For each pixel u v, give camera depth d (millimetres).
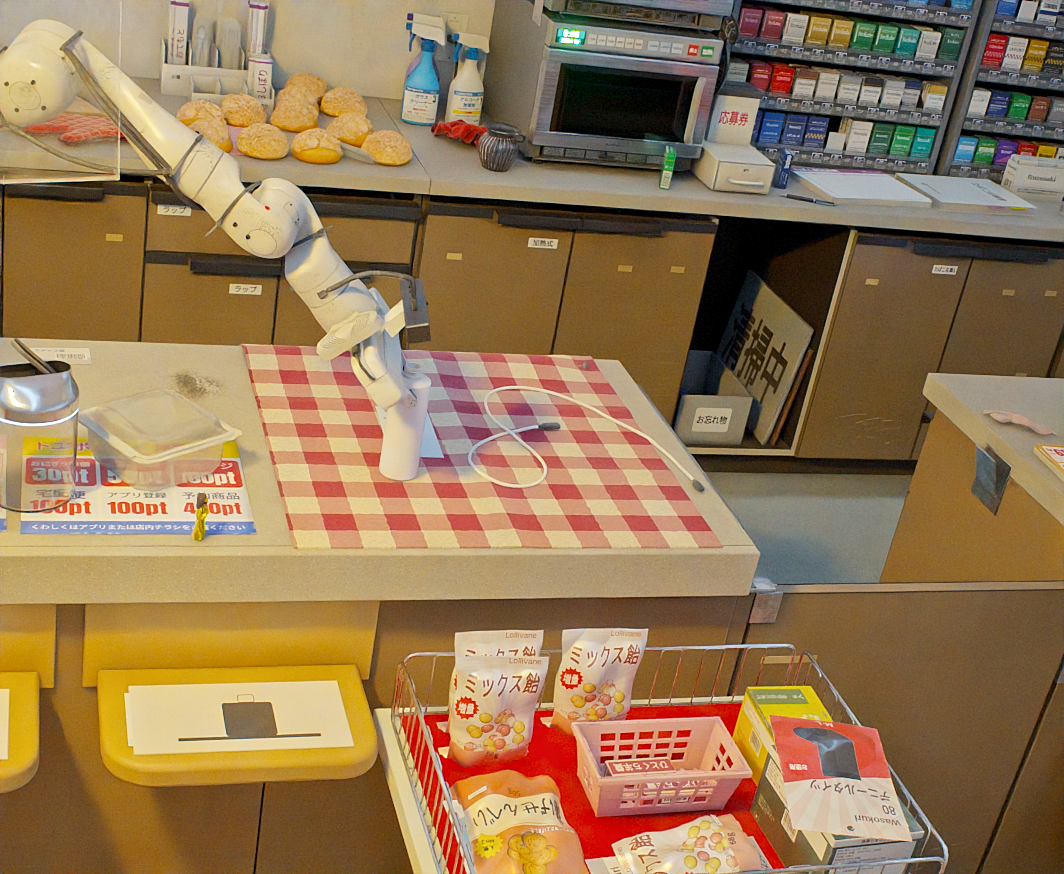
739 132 3683
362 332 1863
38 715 1787
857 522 3905
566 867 1668
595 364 2491
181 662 1903
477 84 3683
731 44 3495
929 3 3791
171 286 3311
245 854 2091
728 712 2053
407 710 1959
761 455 4040
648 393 3768
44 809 1965
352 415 2190
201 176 1779
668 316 3676
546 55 3386
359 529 1913
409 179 3297
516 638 1887
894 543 2815
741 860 1695
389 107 3777
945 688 2297
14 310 3244
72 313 3282
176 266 3292
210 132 3195
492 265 3489
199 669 1906
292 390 2231
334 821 2104
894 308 3837
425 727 1774
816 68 3846
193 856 2069
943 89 3920
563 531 1992
